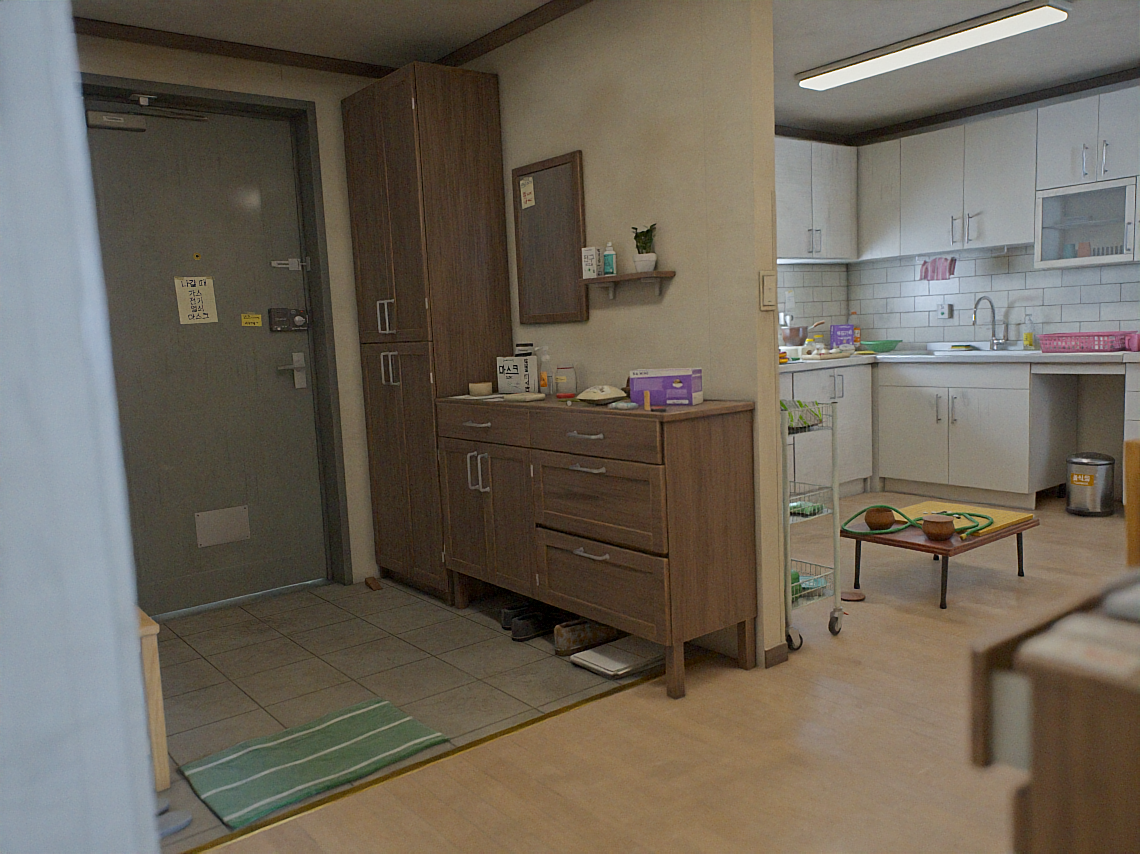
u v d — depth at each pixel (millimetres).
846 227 5688
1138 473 1592
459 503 3522
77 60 3323
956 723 2463
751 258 2759
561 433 2942
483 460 3337
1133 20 3949
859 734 2422
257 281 3922
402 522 3912
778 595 2918
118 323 3599
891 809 2056
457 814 2118
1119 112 4578
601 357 3367
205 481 3840
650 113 3030
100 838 996
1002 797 2089
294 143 3963
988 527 3530
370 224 3854
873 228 5708
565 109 3375
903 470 5456
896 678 2777
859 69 4232
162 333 3700
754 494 2852
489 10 3380
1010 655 923
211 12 3283
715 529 2744
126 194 3589
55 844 969
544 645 3200
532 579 3168
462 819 2095
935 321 5784
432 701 2766
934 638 3097
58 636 957
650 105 3026
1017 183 4995
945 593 3391
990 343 5453
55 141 928
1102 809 810
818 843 1937
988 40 3887
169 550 3769
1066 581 3665
